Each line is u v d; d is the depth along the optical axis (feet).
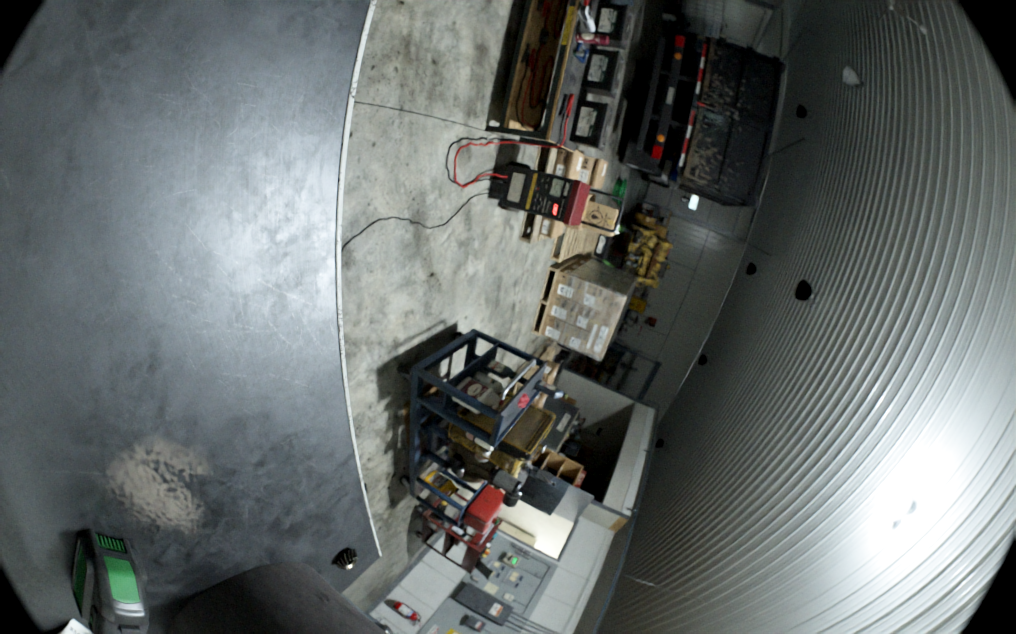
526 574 14.207
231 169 0.471
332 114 0.622
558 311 14.318
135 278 0.351
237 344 0.635
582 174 10.135
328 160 0.680
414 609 11.356
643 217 29.001
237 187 0.503
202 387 0.562
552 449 21.161
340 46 0.528
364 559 1.658
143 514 0.382
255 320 0.667
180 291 0.460
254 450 0.755
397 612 10.980
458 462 7.727
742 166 11.119
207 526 0.597
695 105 11.059
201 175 0.416
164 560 0.418
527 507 20.363
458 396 6.112
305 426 0.937
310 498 1.050
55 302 0.177
